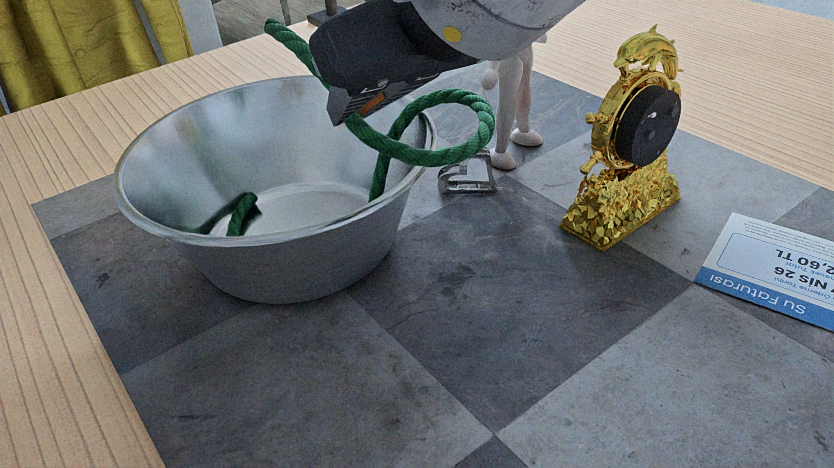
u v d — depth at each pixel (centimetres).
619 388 42.0
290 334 47.7
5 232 61.1
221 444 40.7
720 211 55.8
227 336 48.0
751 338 44.5
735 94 72.6
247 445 40.5
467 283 50.8
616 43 85.9
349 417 41.6
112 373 46.3
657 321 46.3
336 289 49.7
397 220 50.1
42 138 75.7
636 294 48.6
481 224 56.6
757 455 37.6
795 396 40.6
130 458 40.6
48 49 100.8
